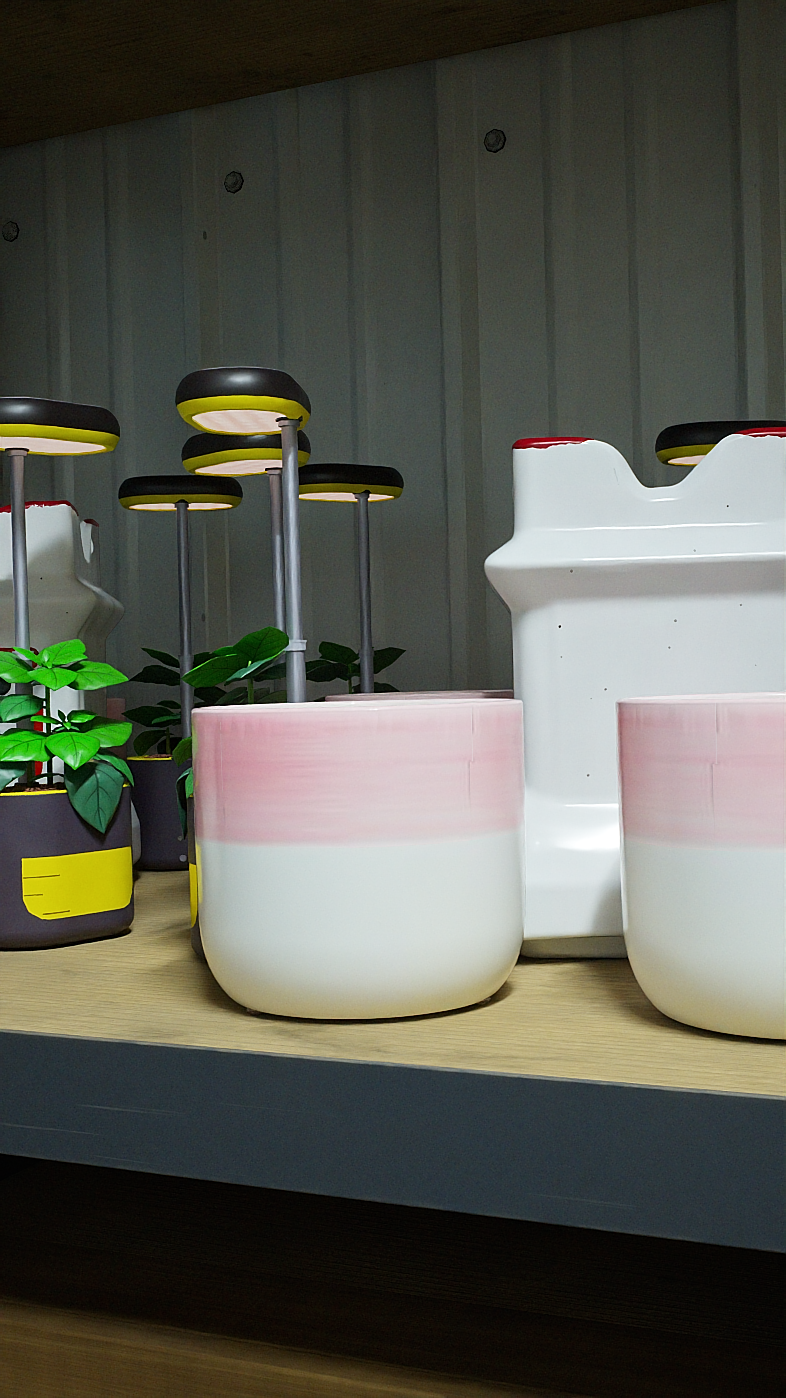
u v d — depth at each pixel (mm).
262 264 1270
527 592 724
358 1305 683
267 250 1268
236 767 611
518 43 1175
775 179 1094
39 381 1365
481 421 1193
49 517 926
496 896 621
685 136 1124
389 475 1092
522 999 648
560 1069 532
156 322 1313
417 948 599
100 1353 657
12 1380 676
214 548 1283
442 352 1189
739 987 552
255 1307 684
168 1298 697
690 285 1125
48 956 781
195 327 1276
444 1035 587
